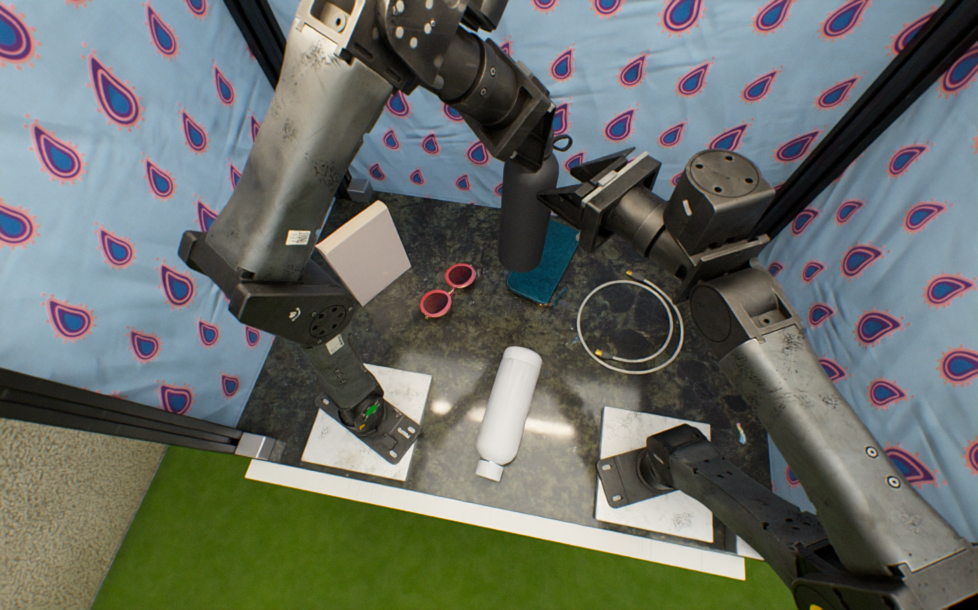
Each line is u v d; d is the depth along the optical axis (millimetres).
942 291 442
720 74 567
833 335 591
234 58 594
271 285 316
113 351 489
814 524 367
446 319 804
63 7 390
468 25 335
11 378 364
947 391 420
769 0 480
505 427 649
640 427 701
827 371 592
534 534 652
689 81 583
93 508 1230
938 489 413
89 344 461
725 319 355
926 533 264
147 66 475
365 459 684
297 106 270
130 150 471
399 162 840
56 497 1124
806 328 652
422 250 870
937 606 246
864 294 547
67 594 1193
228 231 298
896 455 464
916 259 479
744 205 324
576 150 730
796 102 583
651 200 415
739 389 354
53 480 1110
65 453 1130
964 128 447
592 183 421
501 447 638
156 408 515
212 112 572
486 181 845
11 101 364
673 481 547
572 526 656
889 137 548
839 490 286
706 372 755
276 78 663
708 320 379
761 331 334
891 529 267
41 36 377
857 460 289
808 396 312
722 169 337
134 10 452
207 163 577
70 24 397
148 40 471
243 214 294
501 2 316
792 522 381
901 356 478
